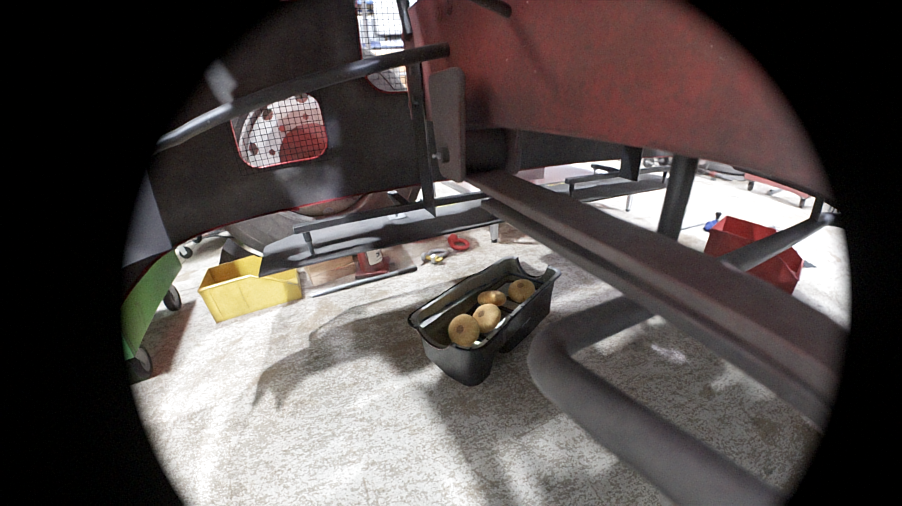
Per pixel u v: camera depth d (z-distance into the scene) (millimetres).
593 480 640
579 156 1371
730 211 2137
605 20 274
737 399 787
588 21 291
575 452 697
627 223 365
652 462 187
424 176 885
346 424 772
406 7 672
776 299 230
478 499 617
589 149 1376
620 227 354
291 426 763
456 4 490
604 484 631
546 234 409
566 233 365
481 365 763
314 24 718
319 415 794
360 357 977
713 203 2294
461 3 476
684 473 170
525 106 426
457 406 814
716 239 1360
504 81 449
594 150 1390
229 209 836
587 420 237
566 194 1301
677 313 264
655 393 825
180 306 1239
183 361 959
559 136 1262
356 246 927
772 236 565
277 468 665
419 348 1006
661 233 358
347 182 985
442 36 569
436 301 871
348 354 990
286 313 1190
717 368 887
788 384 192
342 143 911
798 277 1174
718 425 726
